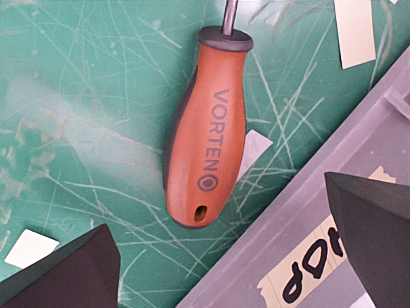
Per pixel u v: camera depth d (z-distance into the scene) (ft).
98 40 0.512
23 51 0.501
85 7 0.489
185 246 0.701
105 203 0.631
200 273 0.739
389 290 0.249
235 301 0.672
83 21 0.497
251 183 0.661
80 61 0.520
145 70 0.542
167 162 0.547
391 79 0.572
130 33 0.515
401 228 0.208
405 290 0.225
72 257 0.290
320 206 0.617
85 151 0.583
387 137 0.572
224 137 0.514
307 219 0.626
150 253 0.695
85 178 0.604
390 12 0.561
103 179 0.610
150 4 0.502
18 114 0.538
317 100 0.609
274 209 0.651
